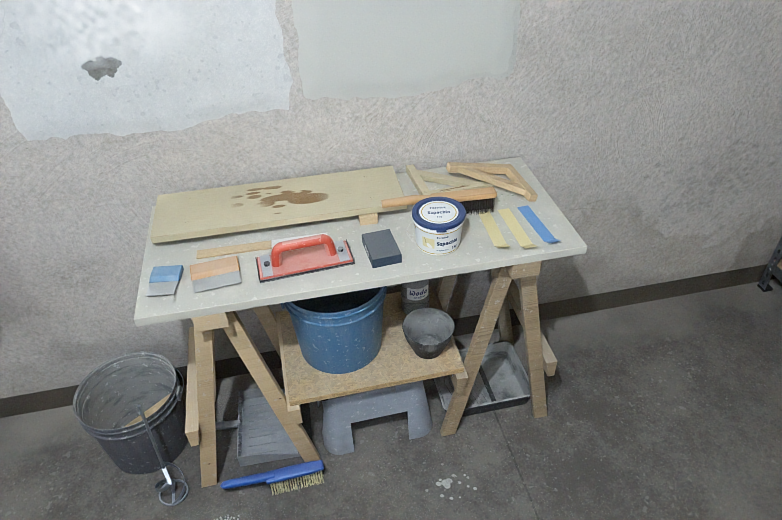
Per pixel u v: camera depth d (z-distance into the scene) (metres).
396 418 1.885
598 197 1.883
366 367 1.636
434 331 1.698
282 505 1.671
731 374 1.994
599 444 1.801
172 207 1.456
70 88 1.331
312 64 1.418
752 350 2.072
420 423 1.801
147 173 1.502
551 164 1.762
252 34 1.344
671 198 1.956
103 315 1.749
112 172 1.481
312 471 1.687
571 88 1.616
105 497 1.699
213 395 1.487
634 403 1.912
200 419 1.531
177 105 1.407
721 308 2.232
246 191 1.504
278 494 1.696
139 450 1.665
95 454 1.806
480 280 2.000
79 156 1.437
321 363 1.595
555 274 2.062
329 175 1.555
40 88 1.317
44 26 1.243
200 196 1.490
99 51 1.296
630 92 1.665
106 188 1.504
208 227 1.390
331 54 1.411
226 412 1.915
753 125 1.838
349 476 1.735
